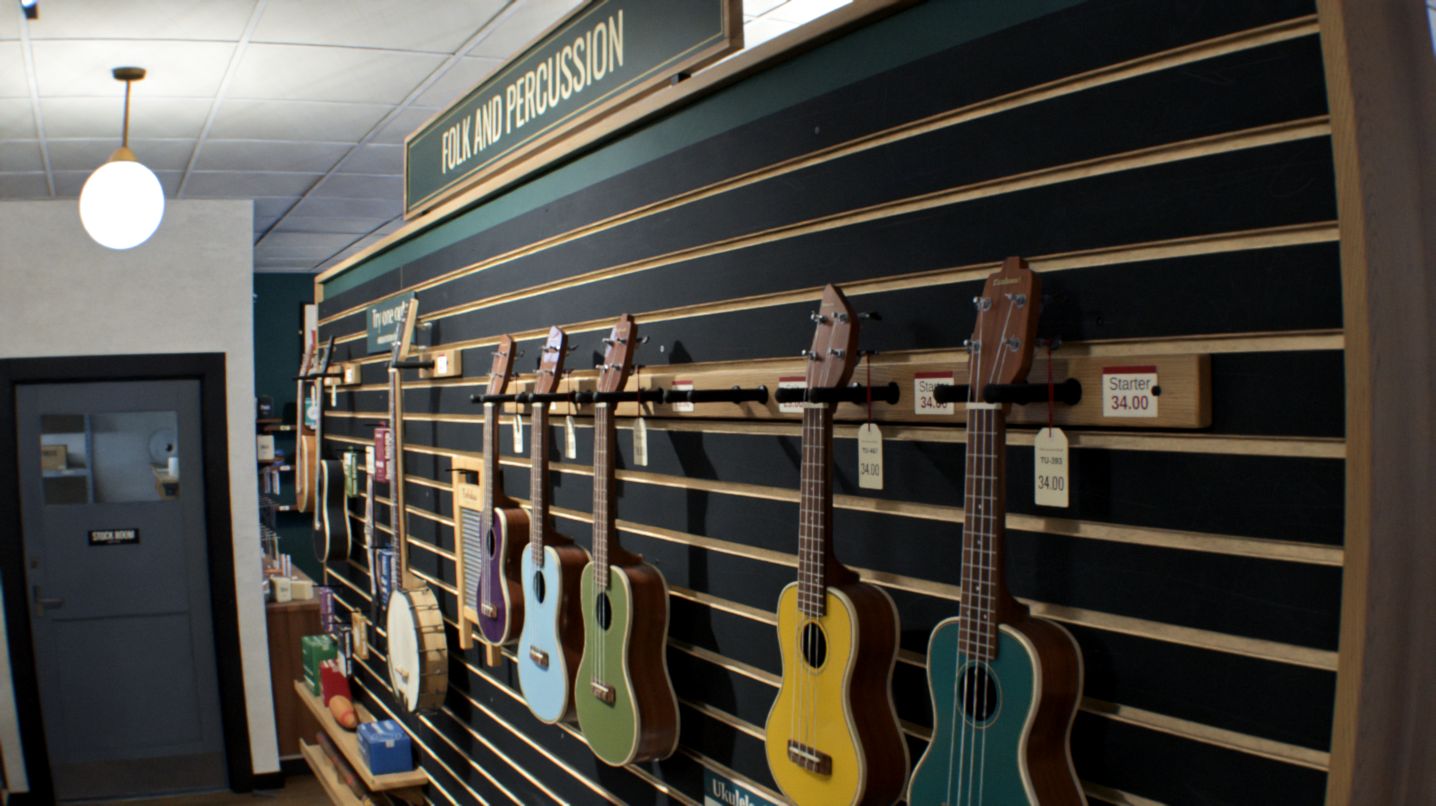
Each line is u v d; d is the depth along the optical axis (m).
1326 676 0.753
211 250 5.187
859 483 1.138
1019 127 1.010
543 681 1.772
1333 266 0.743
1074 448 0.972
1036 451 0.929
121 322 4.973
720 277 1.478
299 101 3.547
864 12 1.188
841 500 1.293
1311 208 0.756
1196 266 0.851
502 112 2.382
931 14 1.132
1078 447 0.968
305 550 8.584
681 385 1.528
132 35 2.684
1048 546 1.001
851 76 1.254
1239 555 0.824
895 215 1.170
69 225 4.825
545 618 1.762
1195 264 0.852
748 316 1.423
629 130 1.731
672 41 1.722
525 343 2.085
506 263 2.163
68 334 4.841
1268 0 0.768
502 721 2.303
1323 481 0.758
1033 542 1.017
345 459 3.187
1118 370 0.897
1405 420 0.747
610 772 1.835
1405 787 0.776
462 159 2.623
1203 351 0.851
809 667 1.134
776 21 2.984
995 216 1.044
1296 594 0.778
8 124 3.362
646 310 1.661
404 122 3.972
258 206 5.502
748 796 1.453
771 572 1.397
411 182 3.015
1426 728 0.789
